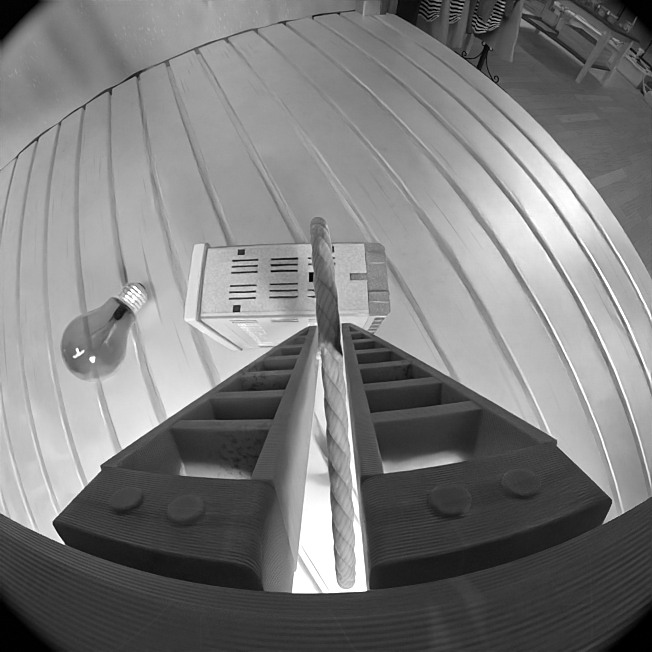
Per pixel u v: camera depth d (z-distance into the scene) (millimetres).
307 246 167
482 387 236
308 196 285
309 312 157
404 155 302
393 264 266
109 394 233
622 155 1507
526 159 308
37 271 269
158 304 256
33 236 283
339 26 401
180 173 298
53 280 265
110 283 262
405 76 349
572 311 254
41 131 349
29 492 199
